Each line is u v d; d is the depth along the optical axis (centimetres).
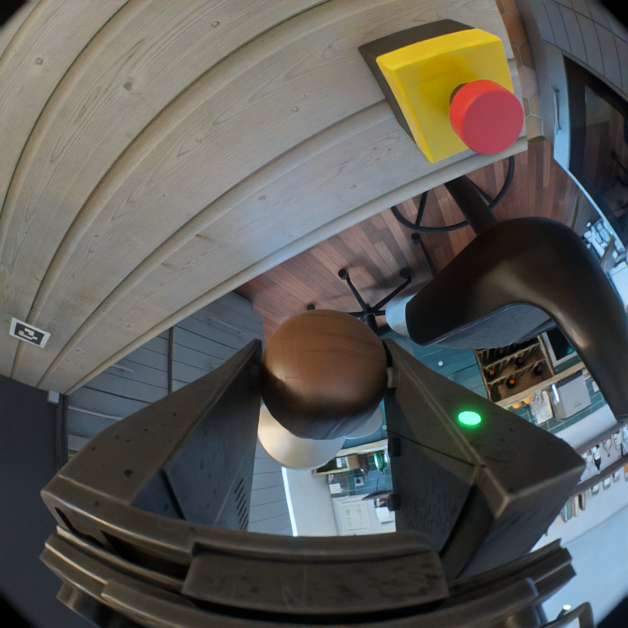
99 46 8.1
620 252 94.4
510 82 9.8
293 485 220.8
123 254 24.0
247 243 26.5
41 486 38.5
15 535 21.9
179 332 112.9
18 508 28.3
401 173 22.0
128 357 89.2
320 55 12.9
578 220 123.3
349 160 20.5
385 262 165.6
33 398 47.7
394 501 7.4
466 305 50.2
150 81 11.9
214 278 30.0
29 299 24.7
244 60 12.5
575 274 35.3
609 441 130.8
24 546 22.2
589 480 132.4
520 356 181.3
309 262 155.2
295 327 9.0
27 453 39.5
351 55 13.1
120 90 11.6
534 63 57.9
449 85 10.6
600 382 26.5
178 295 31.2
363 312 183.7
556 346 188.5
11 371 40.1
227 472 6.6
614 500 106.5
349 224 26.6
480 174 114.3
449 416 5.4
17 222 15.9
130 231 21.9
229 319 144.2
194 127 15.8
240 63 12.6
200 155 17.8
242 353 9.1
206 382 7.1
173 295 31.0
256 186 21.3
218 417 6.4
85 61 8.5
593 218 121.7
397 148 19.8
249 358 8.9
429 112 12.1
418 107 11.9
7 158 10.6
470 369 186.6
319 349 8.3
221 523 5.8
